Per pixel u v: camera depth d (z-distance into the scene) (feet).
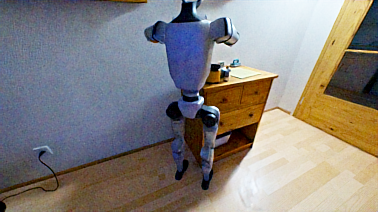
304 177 3.653
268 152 4.434
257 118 3.878
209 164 3.012
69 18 2.488
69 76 2.889
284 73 5.855
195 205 3.105
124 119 3.859
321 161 4.091
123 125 3.934
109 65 3.091
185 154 4.422
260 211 2.978
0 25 2.210
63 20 2.469
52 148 3.437
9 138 2.975
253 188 3.419
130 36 2.993
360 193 3.269
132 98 3.667
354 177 3.627
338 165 3.959
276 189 3.388
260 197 3.230
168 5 3.008
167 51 1.919
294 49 5.388
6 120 2.809
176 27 1.707
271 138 5.014
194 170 3.899
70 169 3.875
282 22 4.514
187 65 1.903
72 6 2.433
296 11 4.535
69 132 3.422
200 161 3.844
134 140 4.336
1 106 2.676
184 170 3.817
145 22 2.984
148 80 3.613
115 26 2.808
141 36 3.077
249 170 3.868
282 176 3.689
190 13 1.645
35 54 2.528
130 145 4.364
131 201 3.204
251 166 3.982
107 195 3.333
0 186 3.362
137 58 3.256
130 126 4.042
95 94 3.255
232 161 4.149
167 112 2.629
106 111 3.549
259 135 5.172
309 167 3.918
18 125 2.930
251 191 3.356
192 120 3.684
